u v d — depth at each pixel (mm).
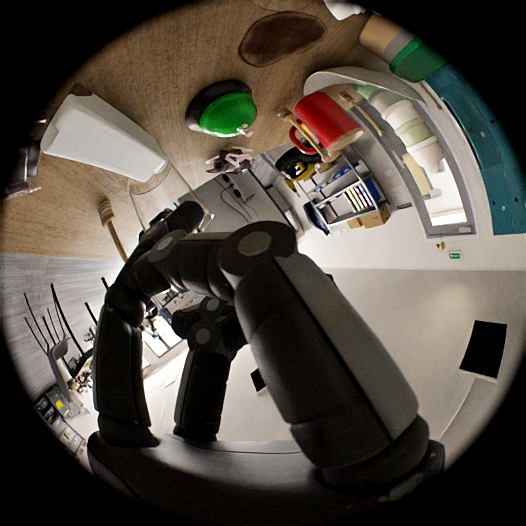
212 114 101
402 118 120
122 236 210
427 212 1366
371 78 56
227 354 68
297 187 3459
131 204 169
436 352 830
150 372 5653
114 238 125
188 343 65
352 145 1677
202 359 58
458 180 655
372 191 1818
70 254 101
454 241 1105
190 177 232
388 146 1292
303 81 118
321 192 2880
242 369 2876
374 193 1827
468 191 573
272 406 1693
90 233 126
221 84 80
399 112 115
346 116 156
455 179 693
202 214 82
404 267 2250
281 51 53
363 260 3166
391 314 1806
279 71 89
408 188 1442
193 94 81
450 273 1290
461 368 382
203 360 58
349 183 2286
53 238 55
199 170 232
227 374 61
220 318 71
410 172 1277
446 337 827
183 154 166
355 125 158
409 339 1276
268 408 1687
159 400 2969
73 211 73
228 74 74
